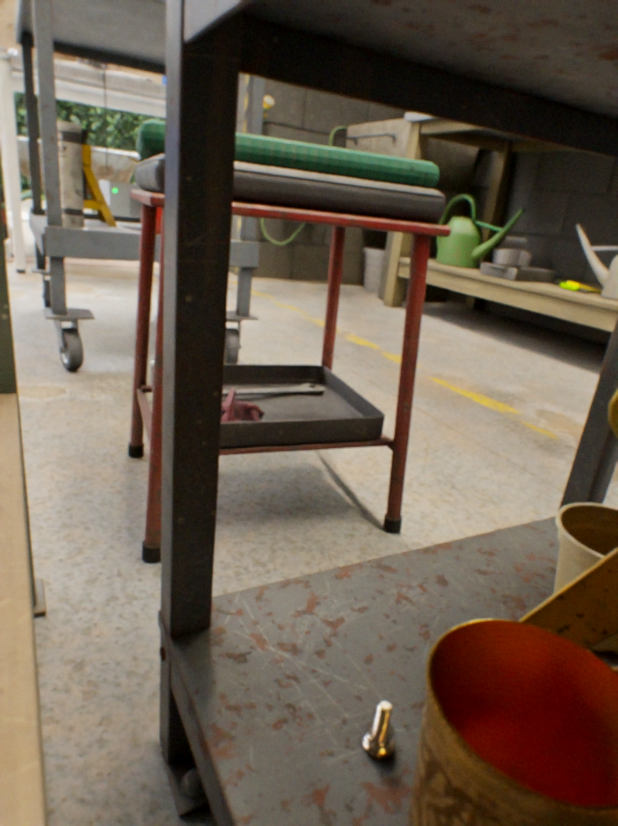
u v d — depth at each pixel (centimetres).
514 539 54.9
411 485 92.4
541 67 31.8
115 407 110.6
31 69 158.8
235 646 37.9
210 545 36.7
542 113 39.6
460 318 262.0
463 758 19.1
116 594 60.2
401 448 73.5
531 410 138.5
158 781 41.6
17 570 26.3
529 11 23.9
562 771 25.0
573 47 27.8
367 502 85.4
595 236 239.1
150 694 48.7
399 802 29.0
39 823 16.2
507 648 25.5
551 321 262.1
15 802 16.6
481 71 34.0
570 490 58.4
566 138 41.5
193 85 26.4
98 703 47.3
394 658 38.4
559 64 30.8
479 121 37.4
